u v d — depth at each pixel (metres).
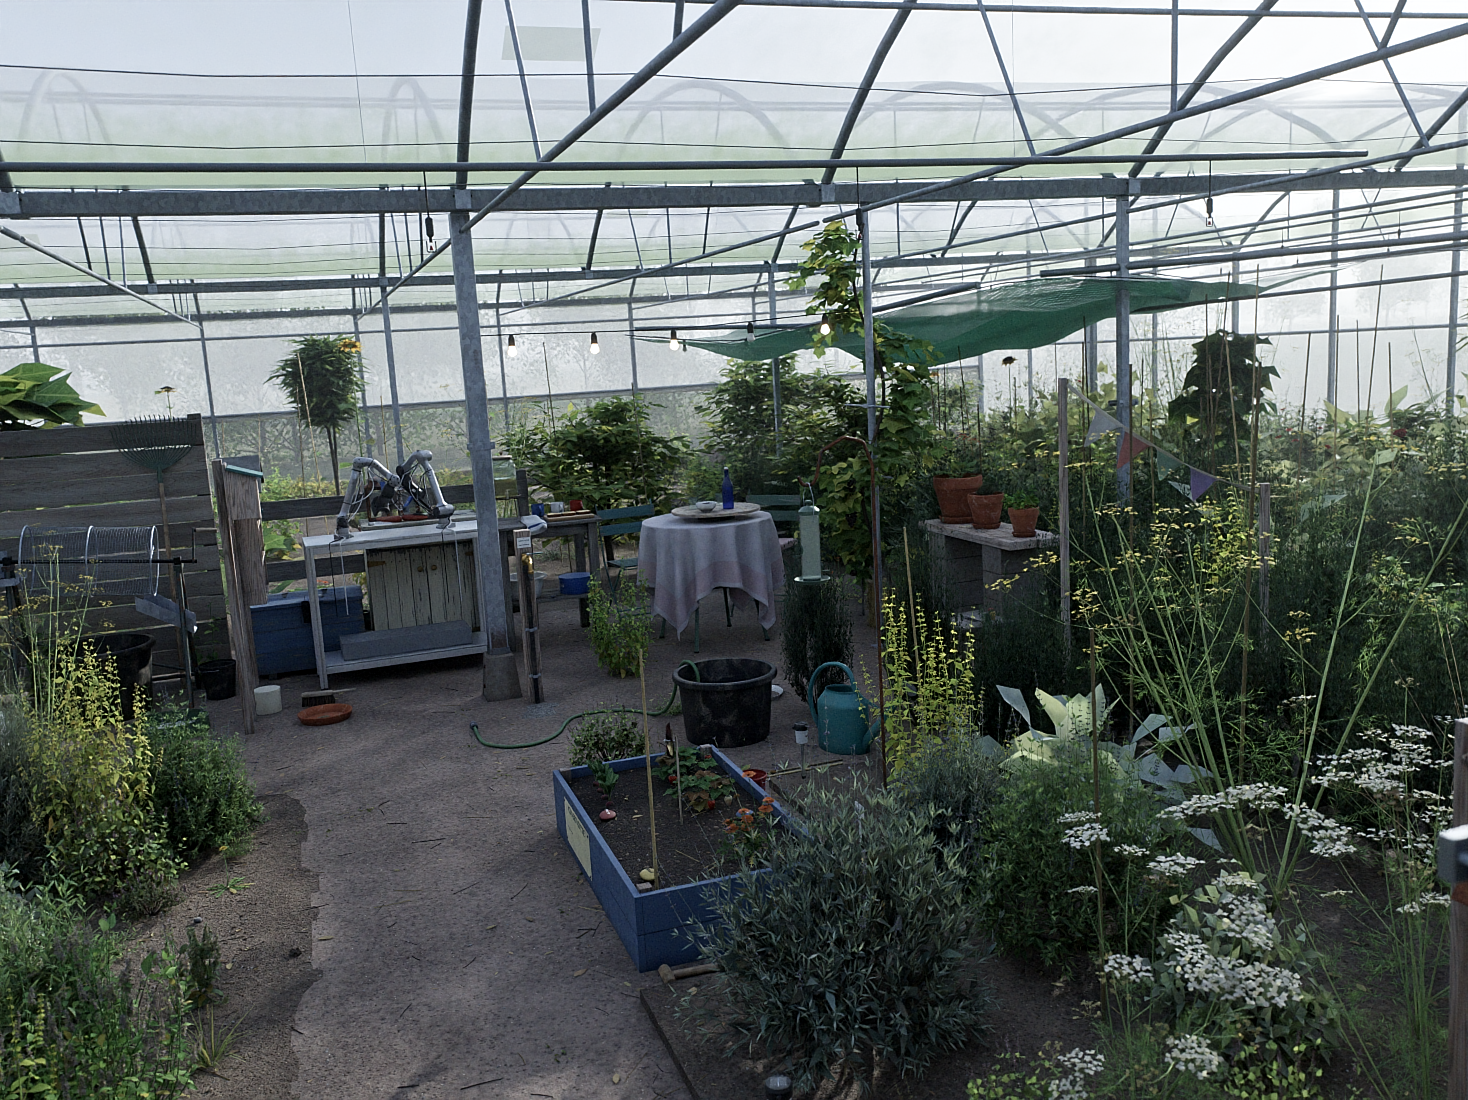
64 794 4.666
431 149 6.096
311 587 7.107
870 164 3.831
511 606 7.900
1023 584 6.576
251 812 4.972
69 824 4.448
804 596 6.009
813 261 6.868
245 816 4.983
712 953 3.193
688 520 7.799
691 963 3.770
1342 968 3.469
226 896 4.462
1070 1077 2.360
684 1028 3.343
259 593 6.661
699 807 4.434
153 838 4.573
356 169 3.361
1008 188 7.292
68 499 7.433
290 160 5.946
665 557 7.541
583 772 4.892
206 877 4.644
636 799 4.621
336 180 6.121
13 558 7.383
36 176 5.699
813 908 3.114
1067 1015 3.305
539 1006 3.577
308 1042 3.469
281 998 3.716
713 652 7.606
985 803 4.002
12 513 7.350
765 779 4.991
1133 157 4.122
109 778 4.638
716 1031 3.321
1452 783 3.583
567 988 3.667
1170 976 3.071
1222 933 2.973
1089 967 3.545
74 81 8.068
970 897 3.861
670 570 7.568
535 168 3.510
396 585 7.730
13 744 4.567
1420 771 3.792
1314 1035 2.955
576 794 4.704
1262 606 4.721
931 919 3.143
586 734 6.107
